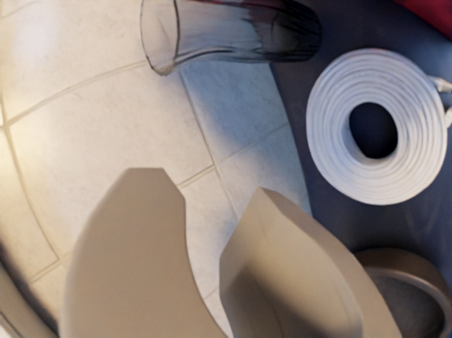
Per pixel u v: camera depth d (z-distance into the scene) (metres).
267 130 0.411
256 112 0.393
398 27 0.105
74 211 0.198
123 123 0.241
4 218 0.129
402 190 0.137
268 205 0.076
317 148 0.211
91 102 0.212
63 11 0.162
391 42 0.121
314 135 0.207
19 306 0.108
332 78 0.156
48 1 0.139
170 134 0.284
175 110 0.289
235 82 0.362
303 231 0.058
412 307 0.160
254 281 0.075
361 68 0.130
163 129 0.277
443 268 0.129
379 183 0.159
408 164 0.125
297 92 0.251
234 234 0.104
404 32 0.103
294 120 0.279
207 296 0.316
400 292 0.191
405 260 0.138
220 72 0.341
